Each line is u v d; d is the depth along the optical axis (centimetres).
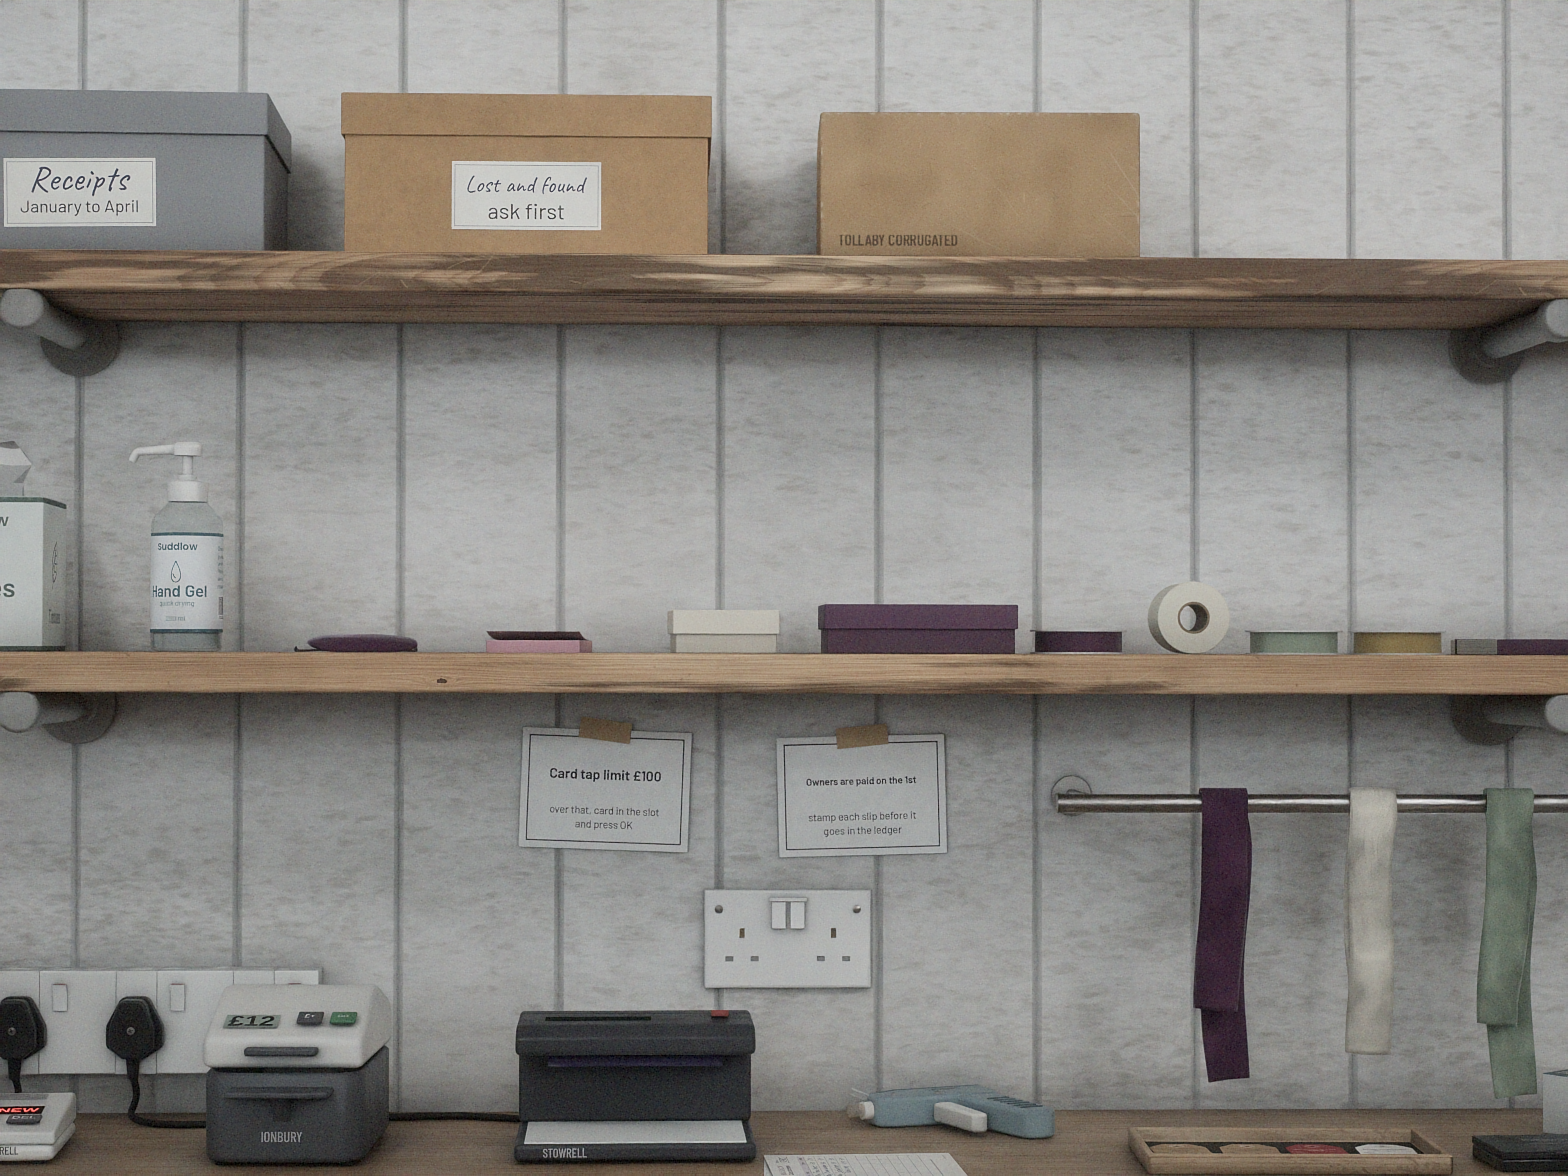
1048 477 249.3
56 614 234.4
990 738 248.6
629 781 247.0
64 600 238.4
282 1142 218.9
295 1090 217.1
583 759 246.9
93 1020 241.8
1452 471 250.6
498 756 247.1
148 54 247.5
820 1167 218.6
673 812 247.1
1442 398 250.7
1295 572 249.9
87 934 245.5
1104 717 249.0
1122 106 250.4
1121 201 228.8
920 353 249.2
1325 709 249.7
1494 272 227.9
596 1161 222.0
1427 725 250.0
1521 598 250.5
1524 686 227.1
